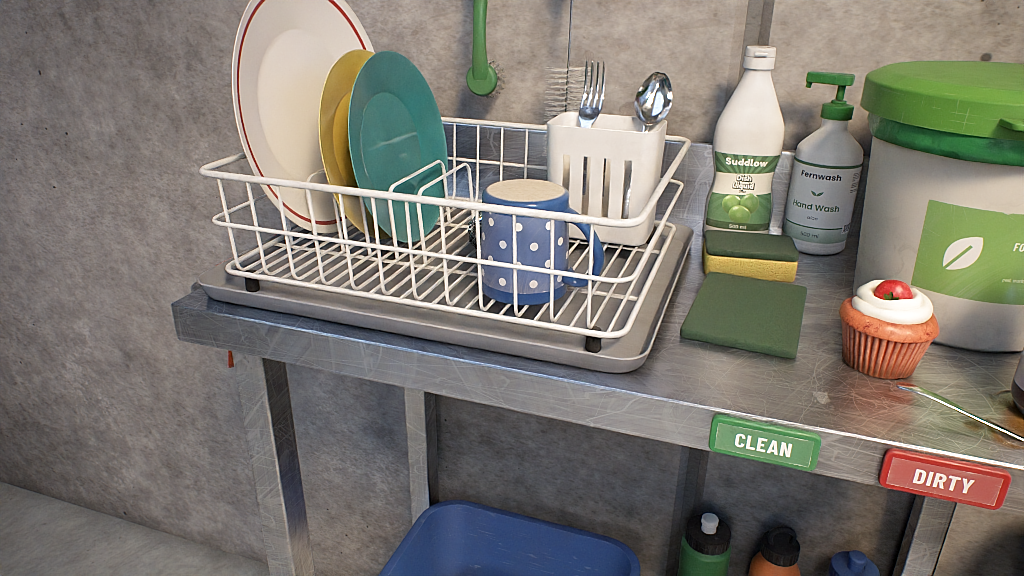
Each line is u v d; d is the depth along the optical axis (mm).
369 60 707
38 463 1725
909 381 584
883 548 1059
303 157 775
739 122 812
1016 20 767
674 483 1138
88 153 1286
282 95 741
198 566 1567
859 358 590
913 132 587
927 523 942
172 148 1218
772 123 807
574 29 923
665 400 557
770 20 846
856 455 522
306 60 777
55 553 1597
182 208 1262
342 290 667
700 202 942
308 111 781
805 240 832
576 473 1196
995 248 585
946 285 615
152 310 1387
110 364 1492
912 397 562
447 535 1198
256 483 815
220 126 1167
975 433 519
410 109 801
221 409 1430
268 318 673
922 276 627
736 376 588
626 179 825
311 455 1394
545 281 638
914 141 587
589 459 1176
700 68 890
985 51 786
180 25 1119
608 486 1184
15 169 1364
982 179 569
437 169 842
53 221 1384
